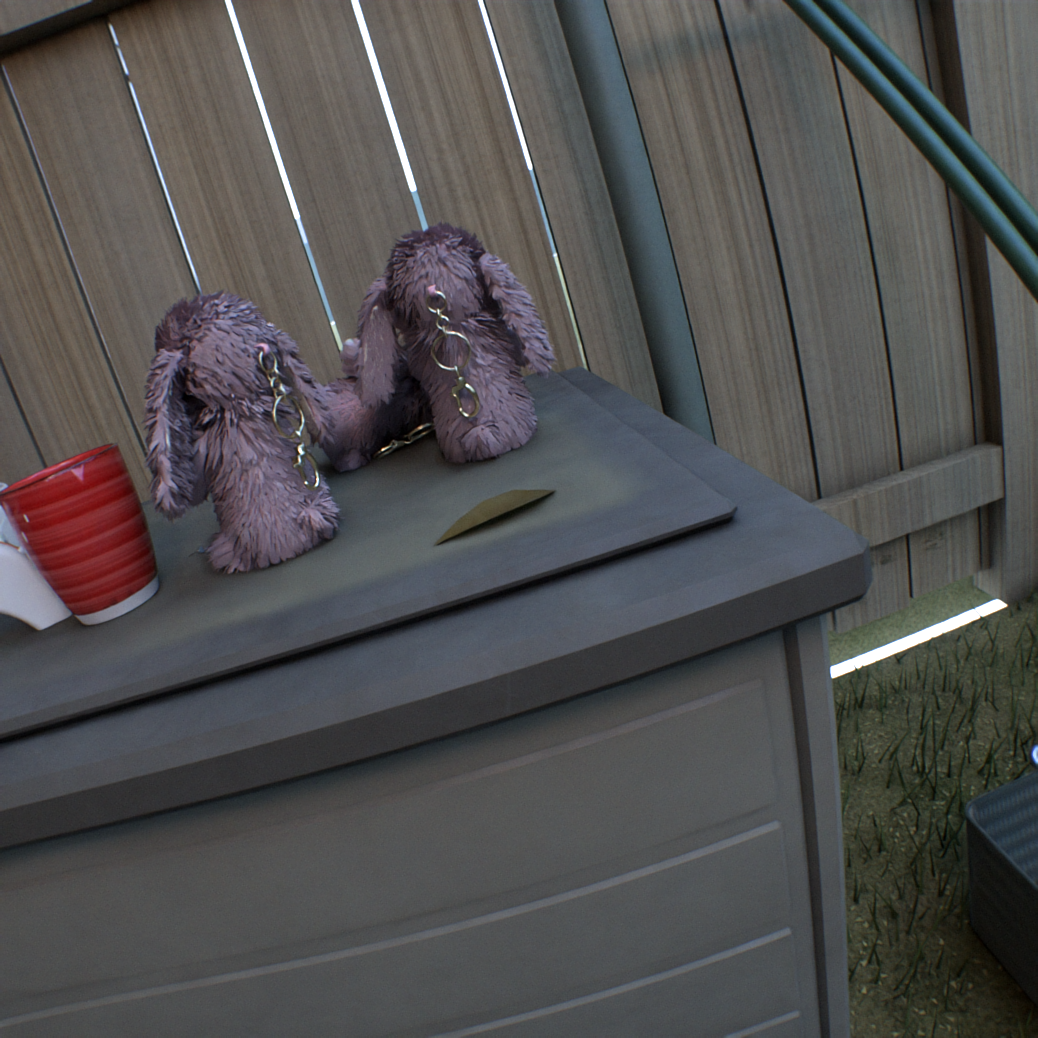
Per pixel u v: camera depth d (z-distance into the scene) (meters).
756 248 0.915
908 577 1.115
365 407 0.607
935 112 0.592
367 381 0.531
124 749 0.302
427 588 0.346
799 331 0.957
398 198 0.854
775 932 0.412
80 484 0.406
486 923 0.376
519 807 0.351
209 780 0.297
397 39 0.790
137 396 0.892
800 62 0.841
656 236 0.629
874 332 0.968
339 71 0.797
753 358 0.962
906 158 0.894
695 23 0.816
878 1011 0.600
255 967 0.376
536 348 0.502
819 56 0.840
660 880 0.379
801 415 0.996
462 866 0.360
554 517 0.384
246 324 0.417
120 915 0.351
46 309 0.842
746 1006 0.431
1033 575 1.087
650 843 0.369
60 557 0.409
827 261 0.929
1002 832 0.617
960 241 0.940
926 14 0.835
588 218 0.883
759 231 0.909
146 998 0.374
